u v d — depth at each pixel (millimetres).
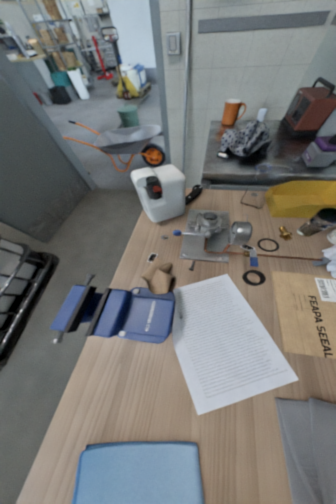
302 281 377
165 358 308
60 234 1649
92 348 323
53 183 1534
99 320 241
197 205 547
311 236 453
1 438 850
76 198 1847
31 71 3829
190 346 317
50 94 4229
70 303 257
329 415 250
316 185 502
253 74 901
